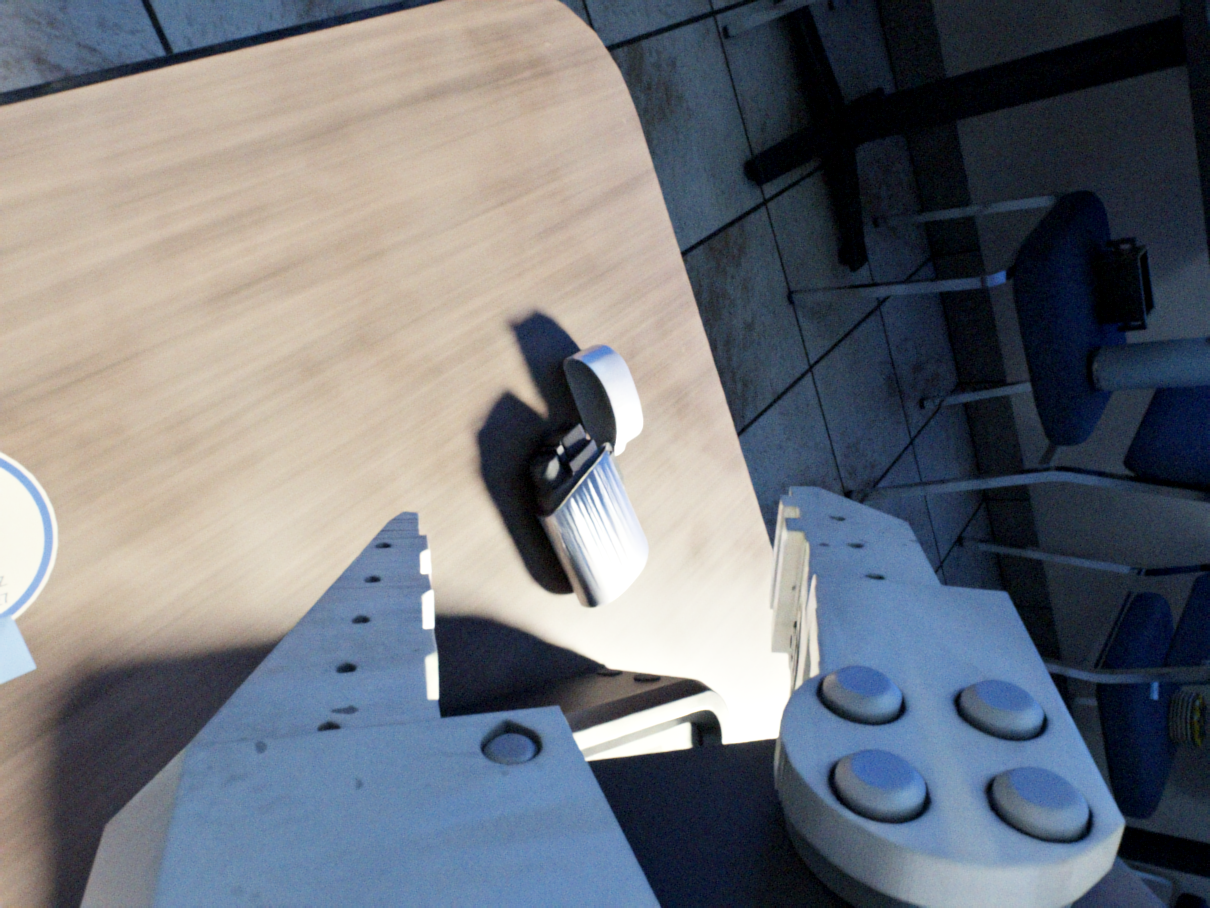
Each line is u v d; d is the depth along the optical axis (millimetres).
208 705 249
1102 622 2593
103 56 952
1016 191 2200
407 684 90
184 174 246
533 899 58
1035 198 1932
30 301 220
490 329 321
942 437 2415
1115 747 2012
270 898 57
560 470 326
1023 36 2044
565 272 348
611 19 1510
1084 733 2796
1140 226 2088
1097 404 1779
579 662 351
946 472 2431
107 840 68
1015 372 2403
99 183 231
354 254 283
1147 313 1757
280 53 266
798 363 1911
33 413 220
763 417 1817
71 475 226
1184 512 2326
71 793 225
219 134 253
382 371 289
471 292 315
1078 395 1706
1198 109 1238
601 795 67
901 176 2257
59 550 224
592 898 59
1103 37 1579
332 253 277
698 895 64
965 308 2390
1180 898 2469
